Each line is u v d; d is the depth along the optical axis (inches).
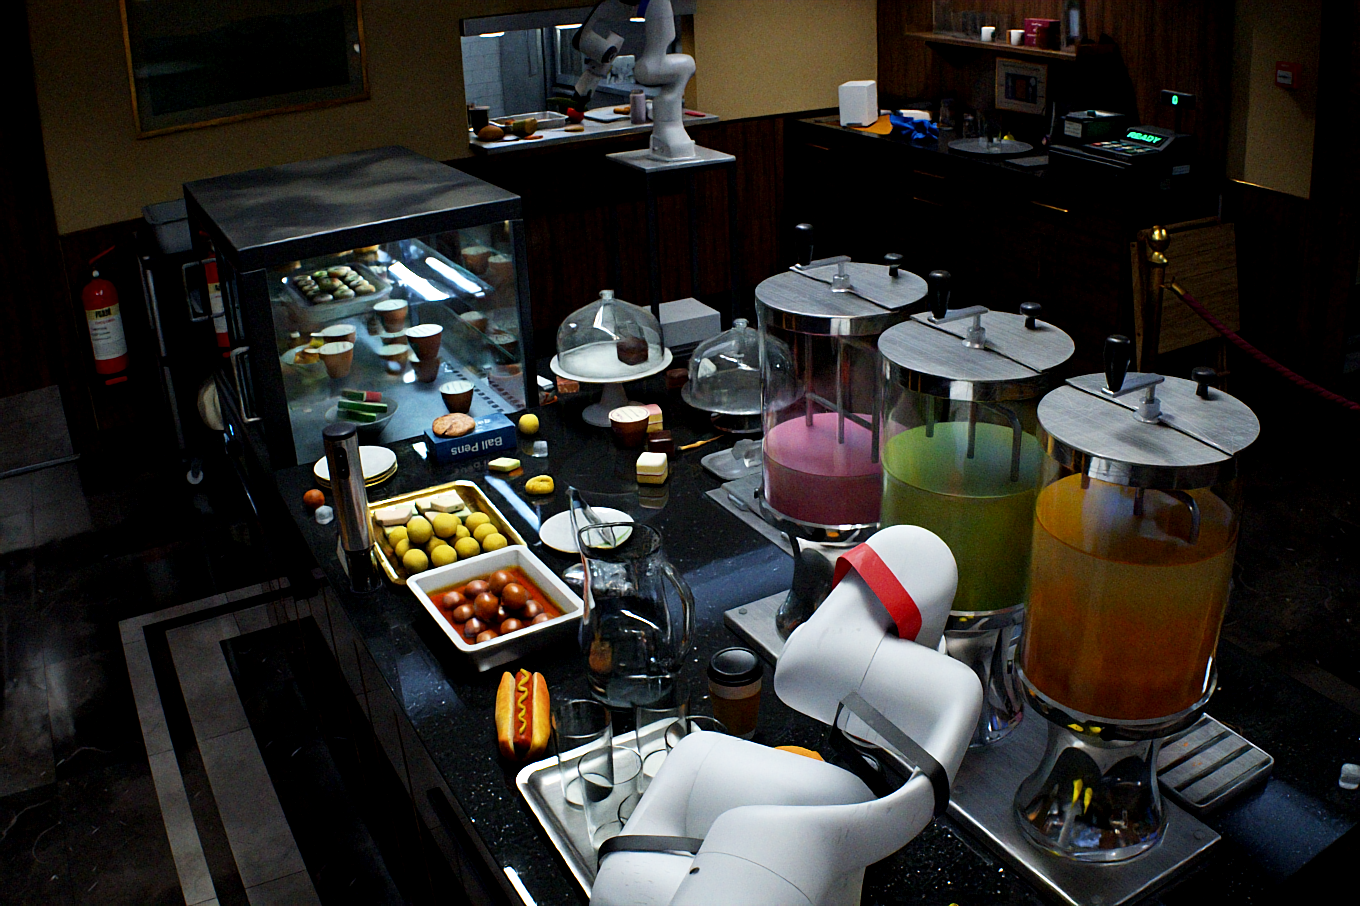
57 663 127.85
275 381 87.03
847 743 32.87
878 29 229.78
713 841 28.63
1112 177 161.65
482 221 91.07
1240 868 46.30
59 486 172.72
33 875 95.68
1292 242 159.26
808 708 32.33
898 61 225.12
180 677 125.49
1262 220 163.05
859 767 32.49
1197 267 162.82
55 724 117.03
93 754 112.51
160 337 159.75
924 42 205.66
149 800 106.21
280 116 180.89
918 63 220.22
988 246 185.92
